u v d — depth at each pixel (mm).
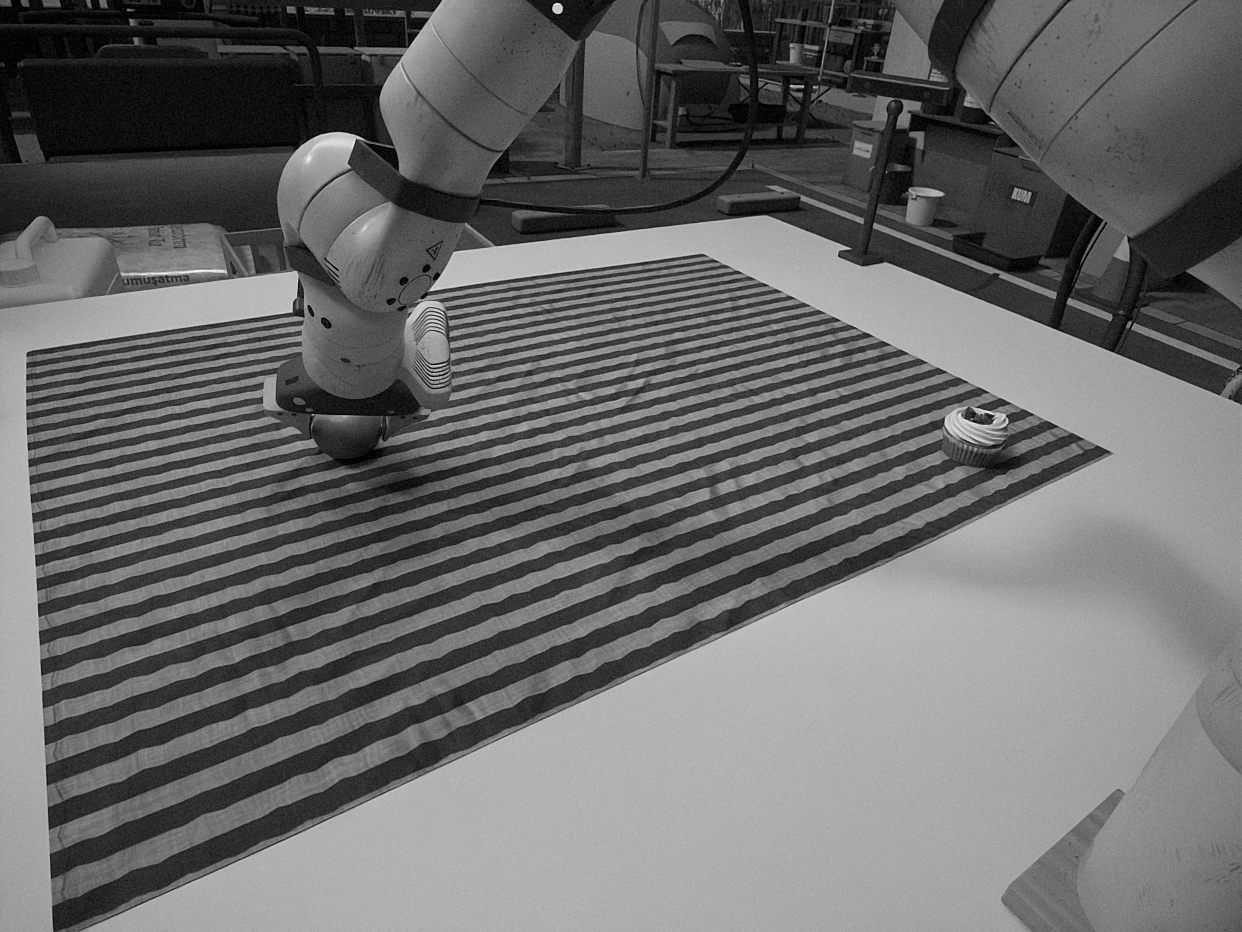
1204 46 254
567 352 1000
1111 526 752
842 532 712
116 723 485
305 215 439
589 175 5567
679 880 428
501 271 1244
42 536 629
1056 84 282
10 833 421
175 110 2152
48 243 1418
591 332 1060
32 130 5687
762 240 1497
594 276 1252
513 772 478
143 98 2102
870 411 919
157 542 633
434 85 390
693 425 861
